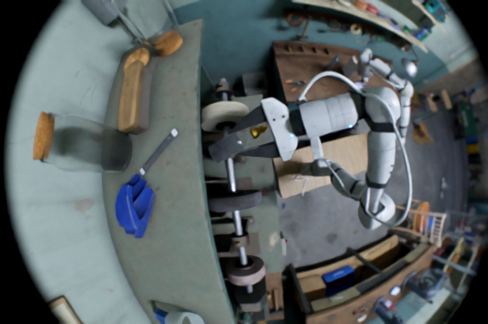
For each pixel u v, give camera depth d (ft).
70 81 0.380
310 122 0.828
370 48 2.799
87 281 0.333
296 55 3.200
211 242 0.736
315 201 4.947
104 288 0.443
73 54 0.312
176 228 0.735
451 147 4.811
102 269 0.522
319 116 0.796
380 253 3.913
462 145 4.715
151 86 0.814
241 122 1.086
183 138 0.774
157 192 0.753
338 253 4.734
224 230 2.392
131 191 0.669
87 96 0.591
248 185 2.432
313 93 3.162
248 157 2.481
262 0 1.801
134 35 0.892
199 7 1.757
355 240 4.751
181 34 0.853
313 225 4.876
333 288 3.784
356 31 2.164
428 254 1.890
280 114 0.931
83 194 0.572
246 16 2.216
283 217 4.928
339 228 4.829
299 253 4.797
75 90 0.454
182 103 0.792
